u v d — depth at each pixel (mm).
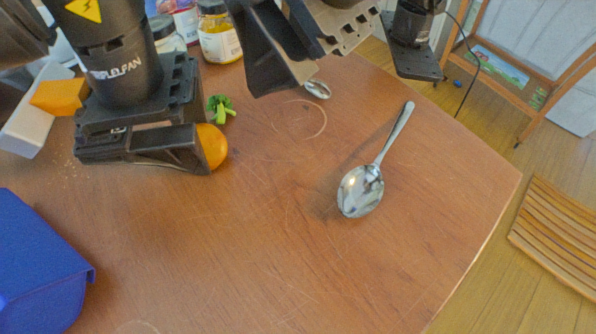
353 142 311
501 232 1019
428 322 202
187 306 209
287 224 255
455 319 831
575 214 1017
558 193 1085
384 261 235
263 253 239
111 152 193
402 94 361
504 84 1219
